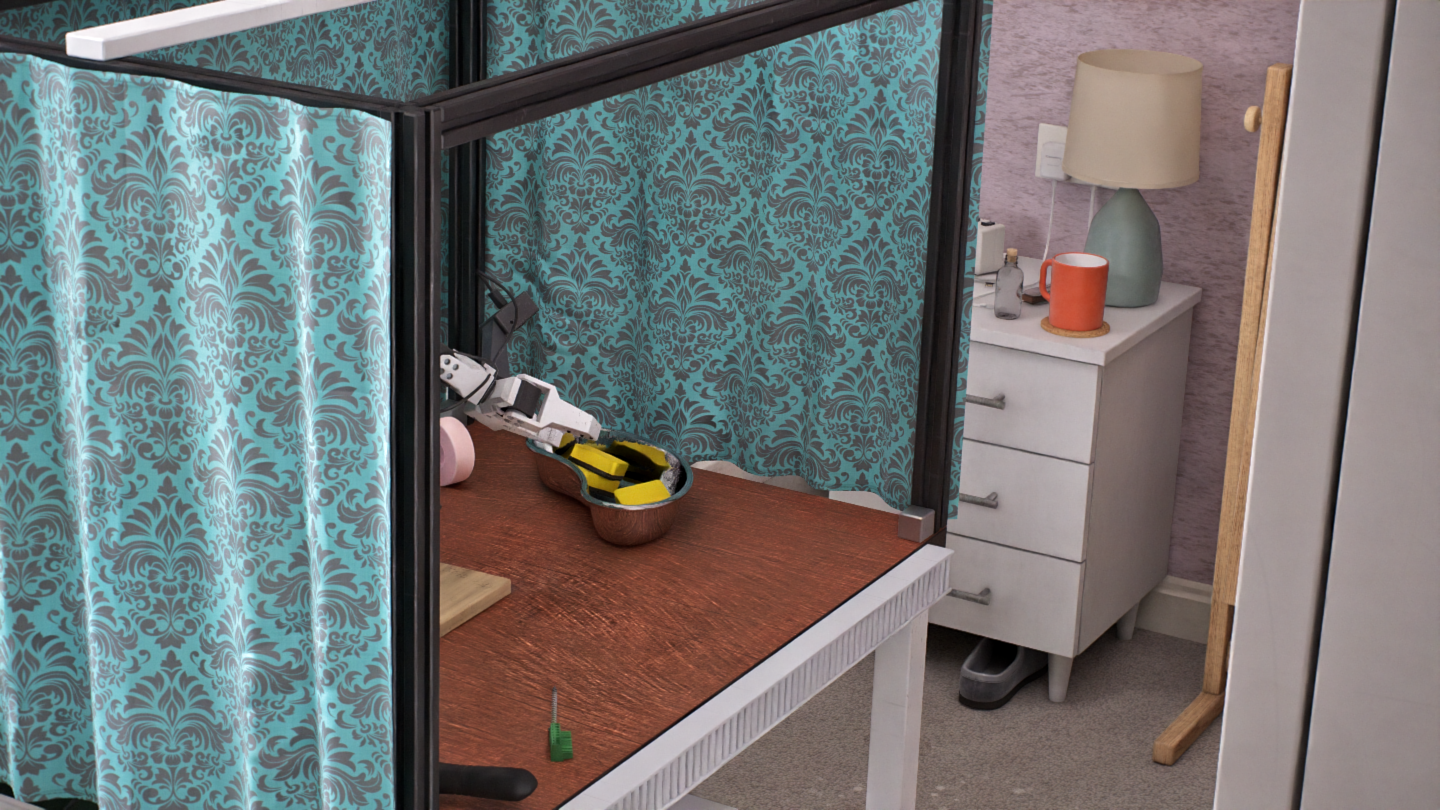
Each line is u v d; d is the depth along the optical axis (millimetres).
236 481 1857
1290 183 541
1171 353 3983
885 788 2740
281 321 1814
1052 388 3755
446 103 1762
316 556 1839
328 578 1838
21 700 2018
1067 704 3944
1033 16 4058
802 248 2718
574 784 2106
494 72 2822
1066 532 3805
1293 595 565
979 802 3631
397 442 1812
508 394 2393
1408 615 552
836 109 2645
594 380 2885
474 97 1784
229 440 1852
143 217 1842
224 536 1888
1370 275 537
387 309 1745
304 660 1896
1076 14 4022
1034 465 3803
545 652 2346
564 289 2851
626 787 2110
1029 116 4105
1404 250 532
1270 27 3876
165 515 1911
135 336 1869
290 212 1782
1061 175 4061
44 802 2086
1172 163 3791
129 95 1816
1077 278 3726
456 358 2415
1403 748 560
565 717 2222
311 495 1828
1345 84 530
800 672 2357
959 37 2496
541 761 2142
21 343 1934
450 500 2696
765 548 2601
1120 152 3782
